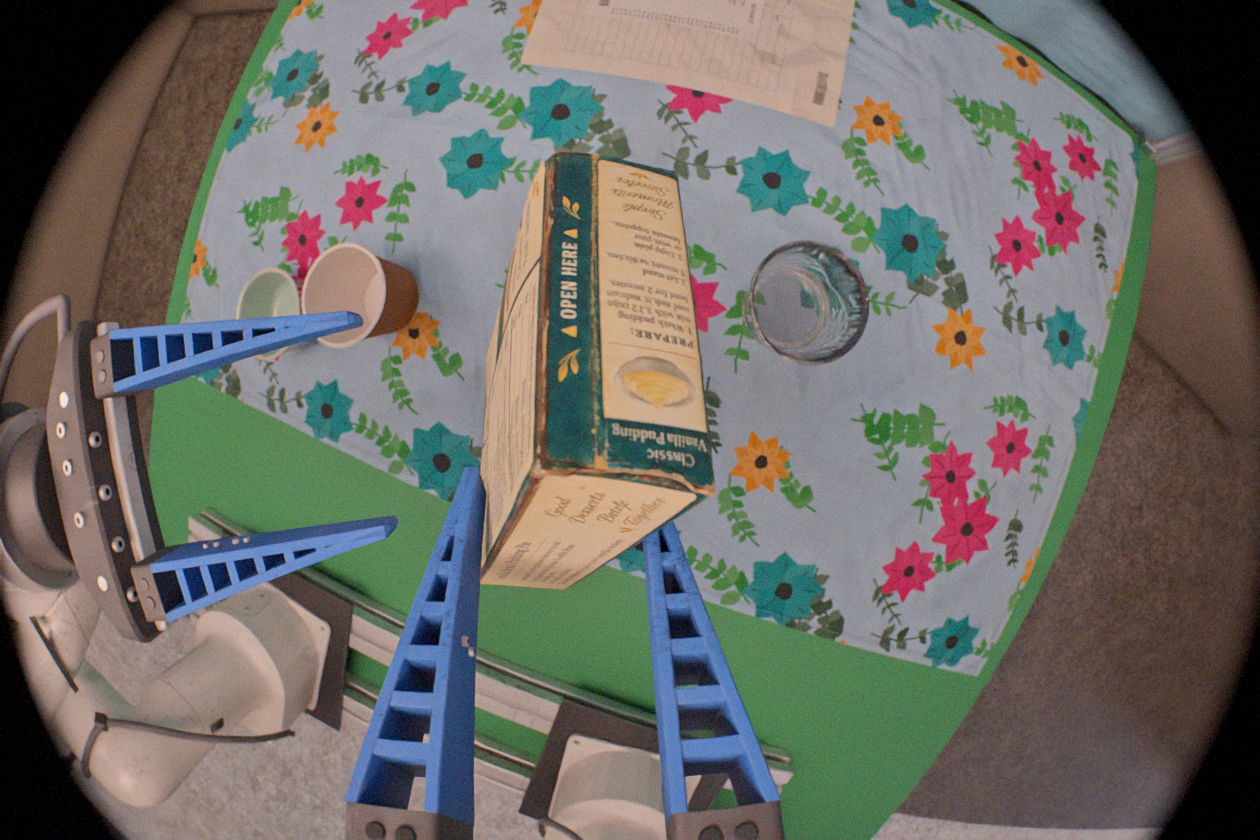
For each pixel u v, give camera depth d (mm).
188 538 548
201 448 521
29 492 113
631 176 131
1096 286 411
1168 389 1179
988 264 422
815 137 415
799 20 390
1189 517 1243
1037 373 436
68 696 240
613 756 475
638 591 506
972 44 374
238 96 436
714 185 432
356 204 455
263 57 425
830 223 430
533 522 123
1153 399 1192
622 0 399
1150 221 385
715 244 442
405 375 483
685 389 113
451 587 131
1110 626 1341
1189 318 844
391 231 458
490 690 496
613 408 105
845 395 457
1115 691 1386
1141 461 1233
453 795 103
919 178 413
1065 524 461
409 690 119
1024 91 378
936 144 404
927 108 397
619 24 405
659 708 116
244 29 1170
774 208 432
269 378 495
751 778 101
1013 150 395
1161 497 1245
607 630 517
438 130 434
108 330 137
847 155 416
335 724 521
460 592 132
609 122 427
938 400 451
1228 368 859
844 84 402
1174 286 790
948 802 1510
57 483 125
